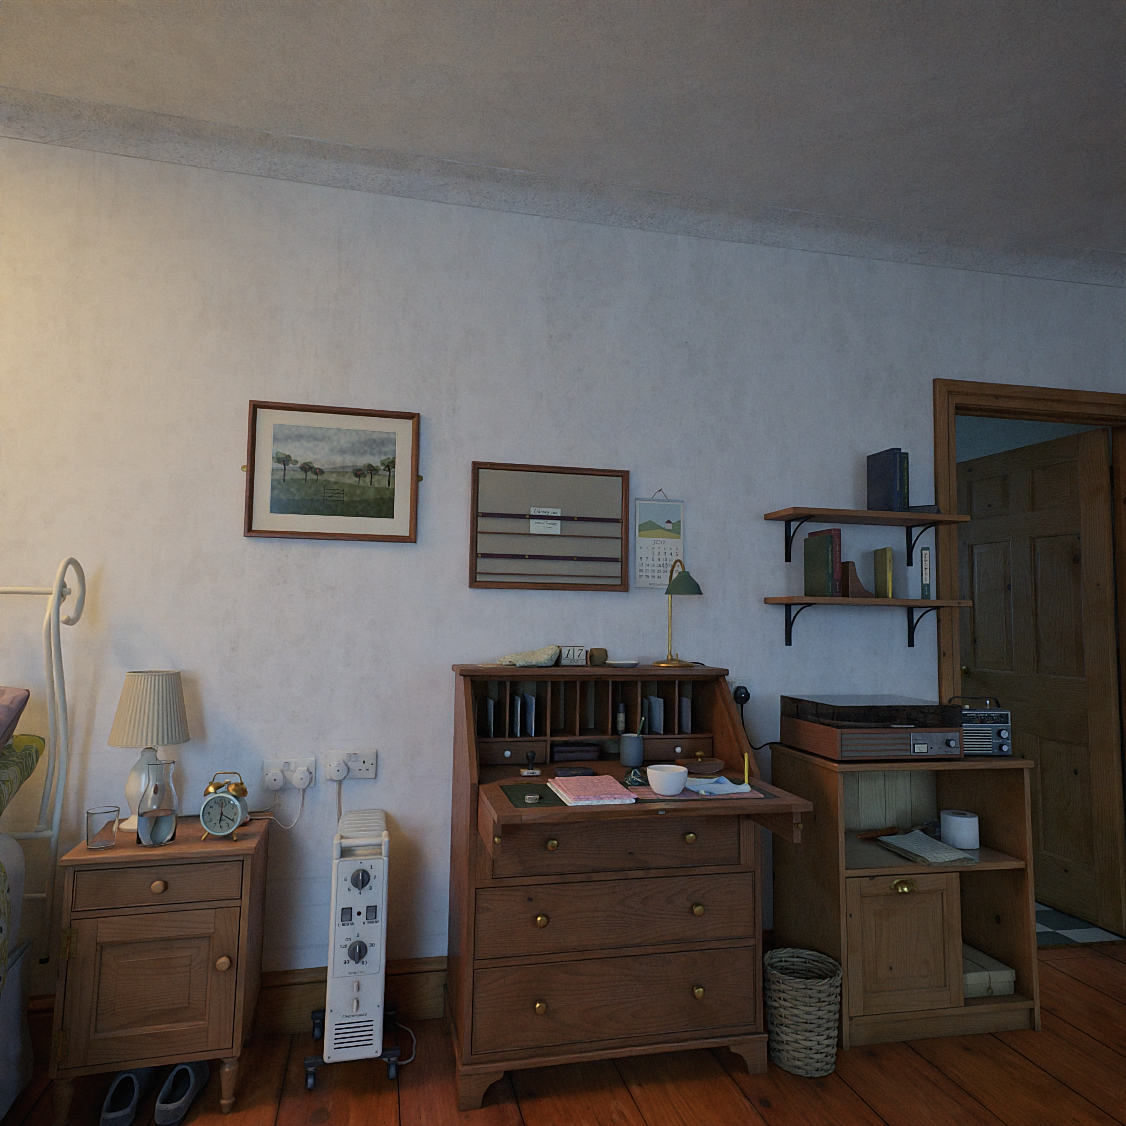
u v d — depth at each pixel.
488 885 2.030
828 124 2.334
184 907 1.952
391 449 2.512
